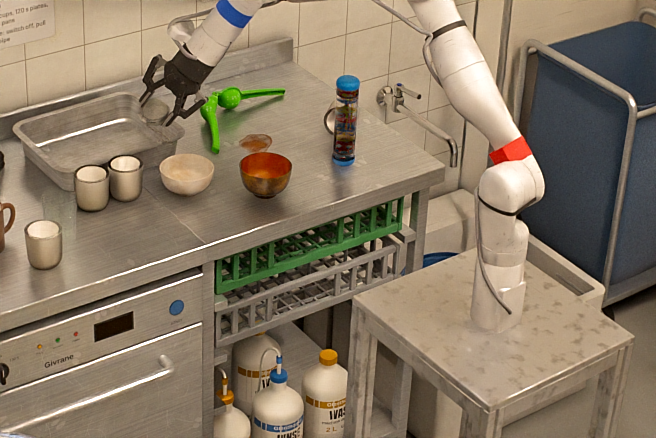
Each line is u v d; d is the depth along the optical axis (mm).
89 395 2974
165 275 2955
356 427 3009
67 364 2904
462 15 4042
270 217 3084
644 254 4221
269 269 3212
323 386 3539
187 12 3502
